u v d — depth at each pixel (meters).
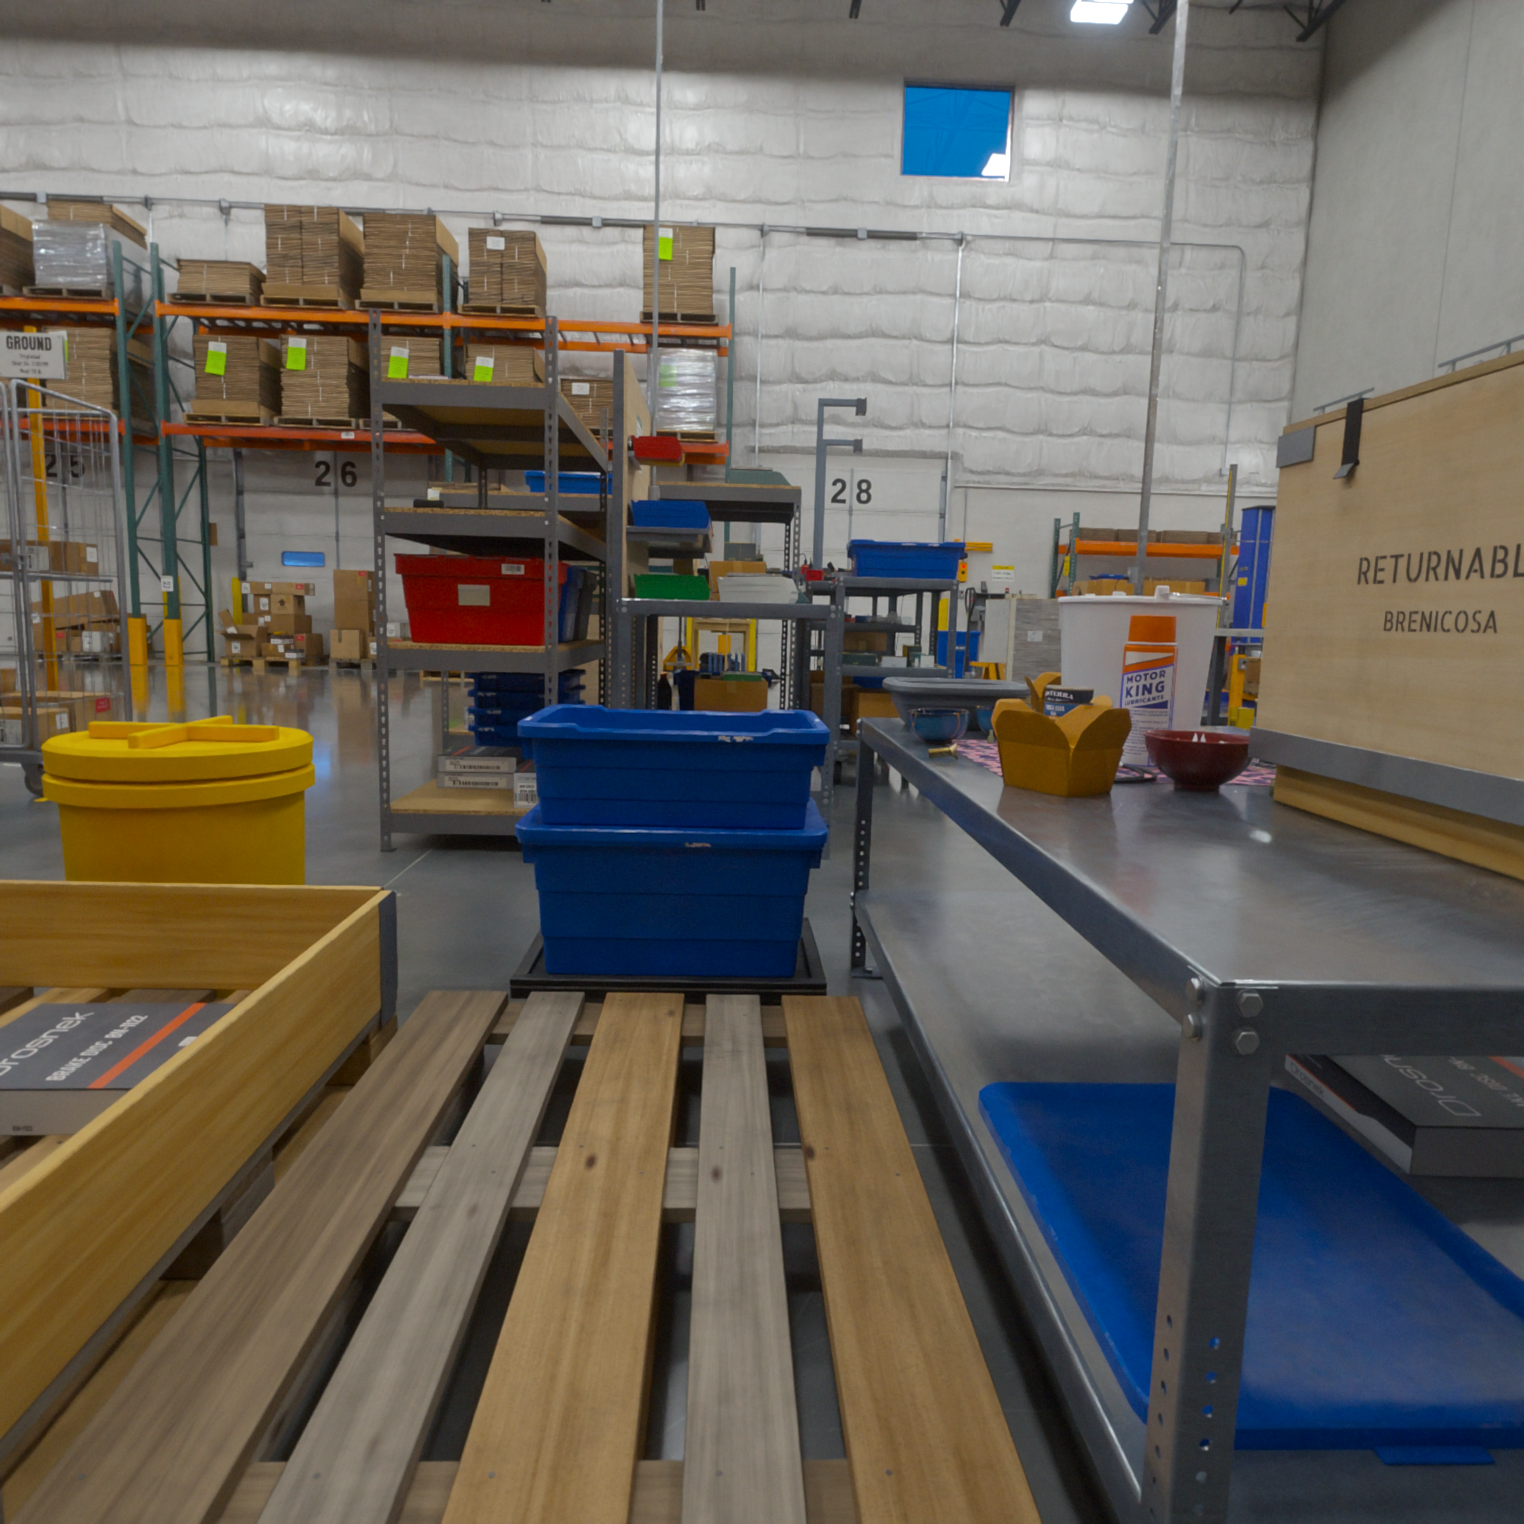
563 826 1.982
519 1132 1.396
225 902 1.857
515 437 4.138
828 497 15.140
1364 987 0.673
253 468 14.783
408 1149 1.344
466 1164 1.312
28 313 13.703
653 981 2.004
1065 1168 1.200
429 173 14.311
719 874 2.015
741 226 14.536
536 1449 0.869
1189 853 1.049
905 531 15.248
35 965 1.860
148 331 14.035
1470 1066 1.407
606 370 14.759
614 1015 1.813
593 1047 1.677
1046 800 1.345
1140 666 1.638
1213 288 14.893
